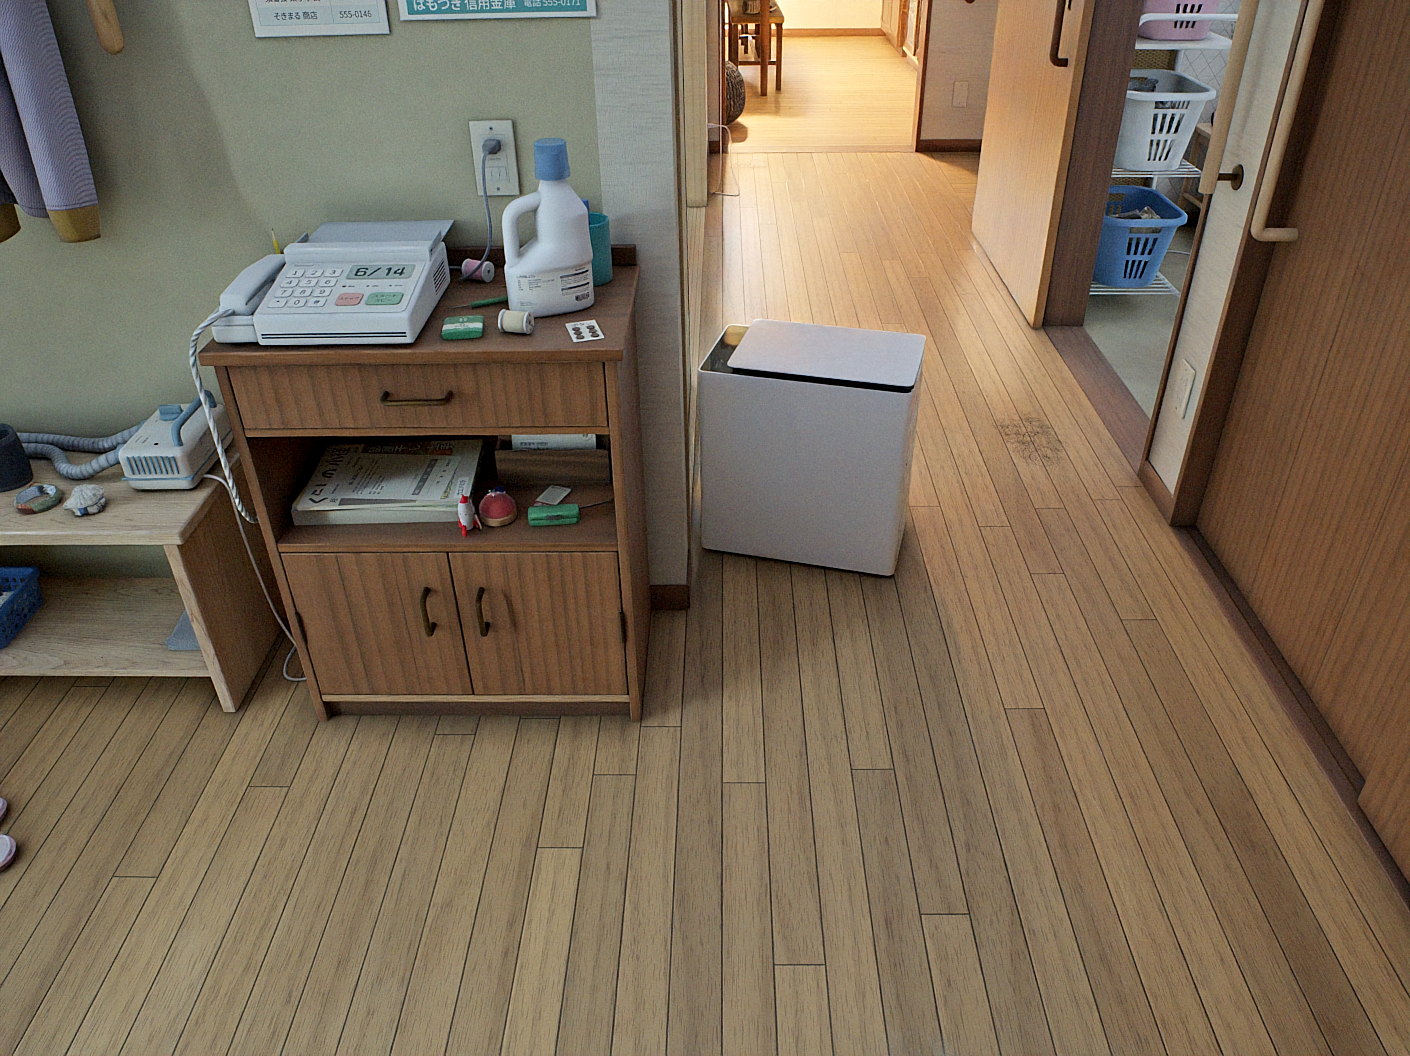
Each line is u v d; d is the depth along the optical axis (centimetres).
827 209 450.8
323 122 167.3
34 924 157.6
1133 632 212.8
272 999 147.4
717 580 229.4
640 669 193.1
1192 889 160.9
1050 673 202.9
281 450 174.1
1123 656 206.7
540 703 193.3
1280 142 188.6
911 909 159.0
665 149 169.4
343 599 178.1
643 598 201.0
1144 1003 145.3
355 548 172.4
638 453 190.9
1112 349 327.8
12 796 179.1
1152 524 245.6
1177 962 150.5
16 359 190.9
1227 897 159.6
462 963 152.1
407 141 169.0
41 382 193.5
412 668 186.5
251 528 203.1
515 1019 144.8
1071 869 164.6
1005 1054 139.6
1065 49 303.4
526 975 150.4
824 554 229.7
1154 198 356.9
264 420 159.1
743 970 150.8
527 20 158.8
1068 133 306.4
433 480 180.2
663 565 215.4
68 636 199.9
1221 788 177.9
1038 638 211.7
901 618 217.7
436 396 156.6
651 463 202.0
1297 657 199.5
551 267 156.0
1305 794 176.3
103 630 201.3
